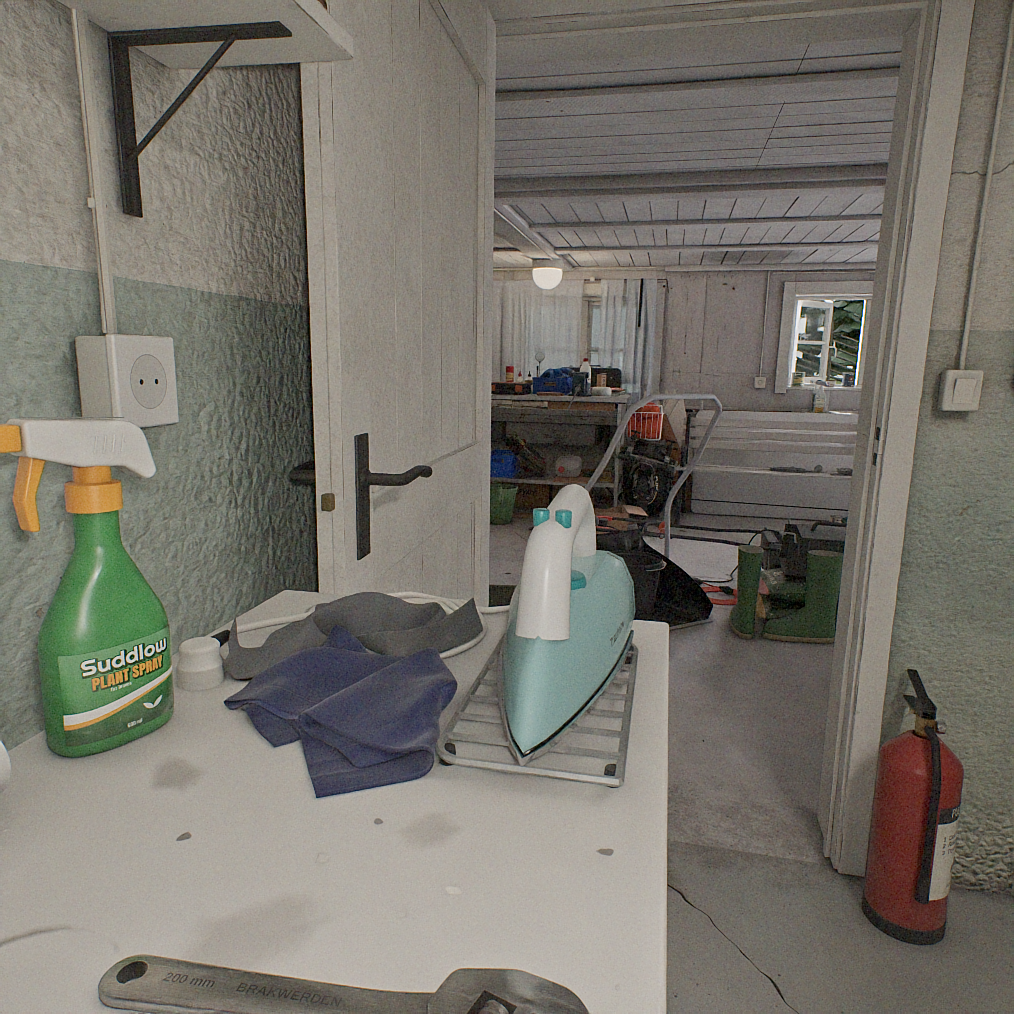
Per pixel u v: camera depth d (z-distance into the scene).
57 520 0.678
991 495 1.560
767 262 5.847
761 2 1.480
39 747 0.523
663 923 0.370
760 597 3.545
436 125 1.236
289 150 1.036
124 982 0.329
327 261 0.834
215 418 0.900
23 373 0.636
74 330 0.684
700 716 2.506
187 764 0.503
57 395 0.671
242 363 0.950
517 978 0.315
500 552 4.586
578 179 3.218
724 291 6.062
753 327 6.066
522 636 0.516
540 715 0.487
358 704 0.548
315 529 1.171
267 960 0.343
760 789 2.087
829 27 1.572
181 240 0.825
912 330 1.515
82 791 0.471
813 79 2.054
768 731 2.415
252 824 0.440
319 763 0.501
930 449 1.567
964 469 1.561
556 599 0.513
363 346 0.920
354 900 0.380
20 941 0.353
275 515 1.052
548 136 2.656
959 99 1.429
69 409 0.686
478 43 1.425
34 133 0.635
